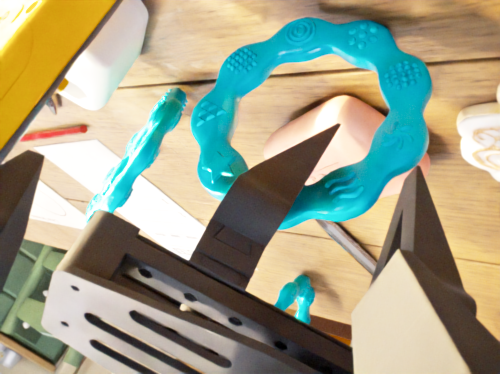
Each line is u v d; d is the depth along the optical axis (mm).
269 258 680
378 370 70
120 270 239
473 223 425
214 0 359
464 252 464
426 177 406
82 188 800
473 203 405
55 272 207
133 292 203
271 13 345
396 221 279
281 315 222
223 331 199
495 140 324
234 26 370
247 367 205
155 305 201
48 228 1105
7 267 64
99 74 387
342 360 217
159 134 418
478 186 387
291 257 645
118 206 420
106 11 289
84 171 732
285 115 425
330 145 368
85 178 753
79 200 861
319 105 396
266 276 737
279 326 217
